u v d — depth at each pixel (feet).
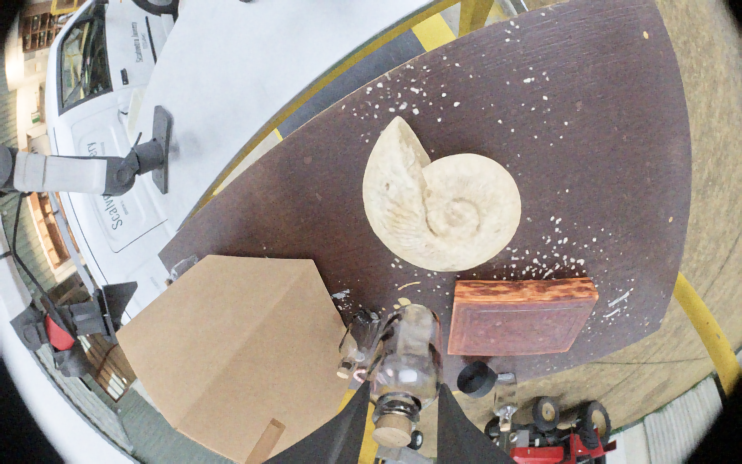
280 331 0.733
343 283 1.017
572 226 0.626
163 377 0.425
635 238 0.541
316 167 0.829
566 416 8.197
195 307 0.785
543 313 0.654
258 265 1.028
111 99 3.224
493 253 0.656
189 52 0.856
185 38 0.830
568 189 0.592
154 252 3.877
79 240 2.498
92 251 2.662
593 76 0.440
